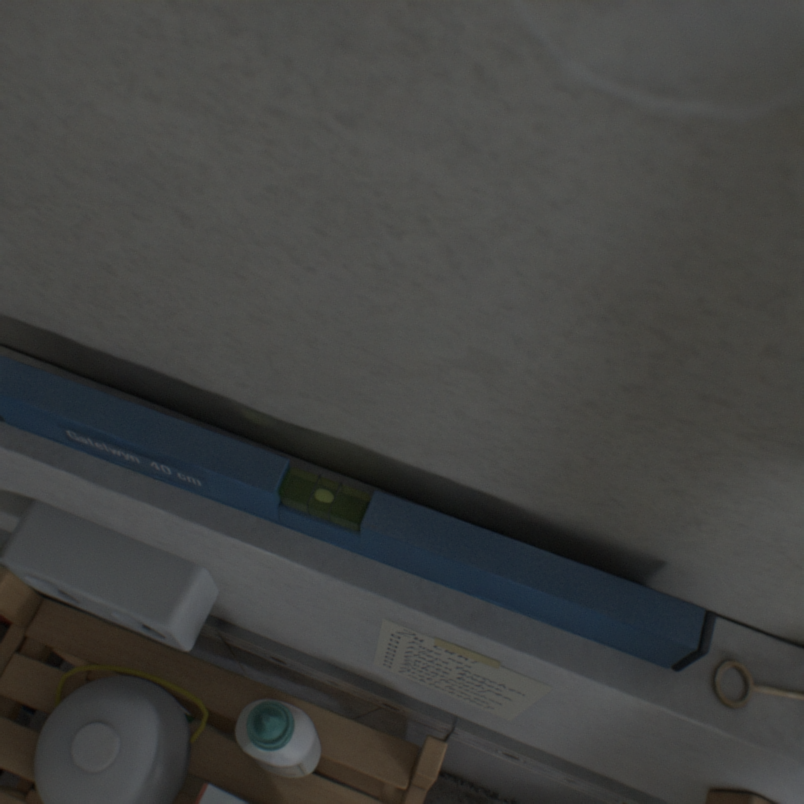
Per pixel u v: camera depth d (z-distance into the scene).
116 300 0.466
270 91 0.290
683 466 0.394
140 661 0.783
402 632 0.564
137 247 0.410
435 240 0.324
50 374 0.518
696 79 0.228
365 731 0.762
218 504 0.539
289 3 0.257
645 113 0.243
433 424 0.450
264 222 0.355
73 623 0.796
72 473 0.546
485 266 0.326
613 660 0.505
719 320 0.303
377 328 0.392
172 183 0.356
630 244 0.288
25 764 0.745
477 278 0.334
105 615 0.655
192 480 0.520
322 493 0.494
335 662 0.742
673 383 0.344
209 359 0.485
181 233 0.386
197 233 0.381
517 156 0.274
